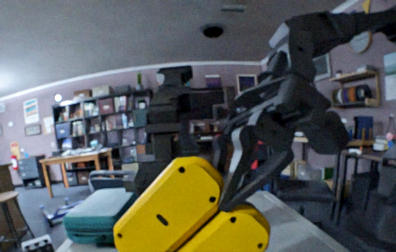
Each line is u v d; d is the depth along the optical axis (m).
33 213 2.458
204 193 0.177
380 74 1.334
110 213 0.389
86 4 1.483
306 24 0.165
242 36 2.629
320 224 1.557
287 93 0.116
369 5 1.187
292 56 0.161
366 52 1.420
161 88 0.358
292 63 0.161
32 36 1.752
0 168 1.518
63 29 1.825
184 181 0.178
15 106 3.776
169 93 0.332
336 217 1.533
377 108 1.464
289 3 1.643
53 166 4.190
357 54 1.541
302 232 0.367
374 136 1.561
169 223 0.183
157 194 0.183
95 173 0.886
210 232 0.181
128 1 1.584
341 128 0.178
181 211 0.181
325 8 1.609
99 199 0.477
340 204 1.491
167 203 0.182
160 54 3.257
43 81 3.451
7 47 1.775
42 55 2.322
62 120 3.643
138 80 3.656
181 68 0.511
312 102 0.117
